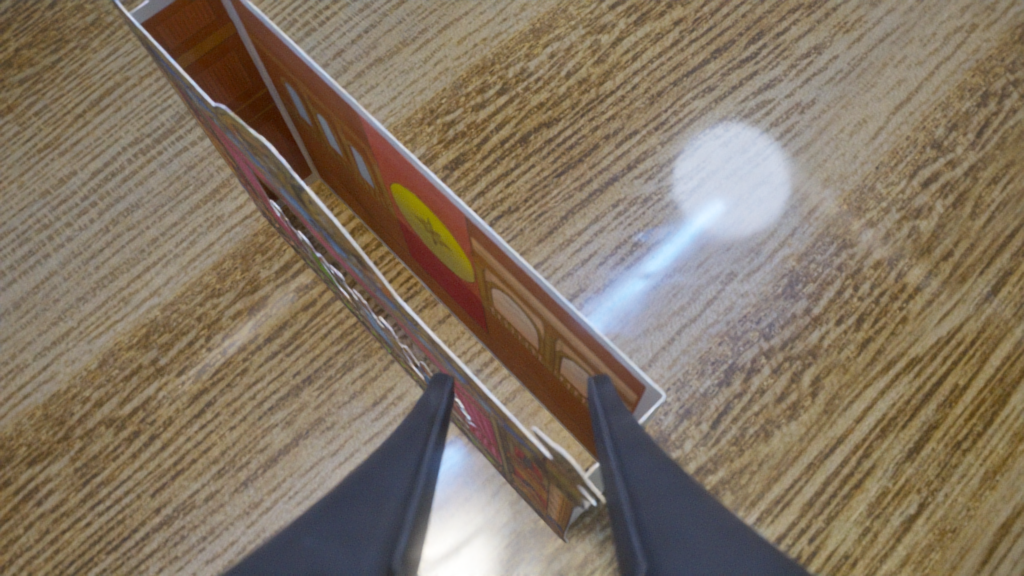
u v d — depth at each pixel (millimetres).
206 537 285
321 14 382
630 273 320
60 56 379
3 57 380
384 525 100
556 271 322
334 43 374
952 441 288
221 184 345
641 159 341
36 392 310
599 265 322
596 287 318
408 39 373
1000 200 327
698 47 364
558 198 335
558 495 190
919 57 357
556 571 276
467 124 352
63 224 341
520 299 210
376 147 219
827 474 285
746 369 302
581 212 332
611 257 323
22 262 334
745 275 318
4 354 317
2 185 350
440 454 137
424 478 116
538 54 366
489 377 305
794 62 359
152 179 348
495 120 353
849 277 316
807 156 339
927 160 336
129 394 308
